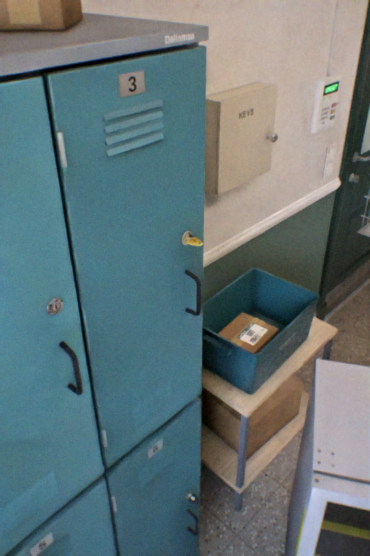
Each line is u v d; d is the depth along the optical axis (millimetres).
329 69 1973
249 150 1648
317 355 2773
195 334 1134
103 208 786
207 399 2072
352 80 2173
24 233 695
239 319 1929
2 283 699
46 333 795
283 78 1786
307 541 1278
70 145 696
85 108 692
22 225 687
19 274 714
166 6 1285
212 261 1878
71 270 785
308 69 1884
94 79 685
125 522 1221
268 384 1779
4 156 630
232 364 1716
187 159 889
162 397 1124
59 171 710
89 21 876
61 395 877
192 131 871
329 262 2722
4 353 748
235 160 1611
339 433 1287
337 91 2055
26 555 975
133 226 851
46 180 689
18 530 928
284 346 1790
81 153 715
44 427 875
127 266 878
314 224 2436
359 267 3176
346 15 1939
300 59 1820
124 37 702
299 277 2540
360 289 3310
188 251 995
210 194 1723
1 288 701
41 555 1013
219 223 1830
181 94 818
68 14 783
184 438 1286
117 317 910
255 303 2116
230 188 1649
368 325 2992
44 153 671
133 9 1215
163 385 1114
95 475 1048
